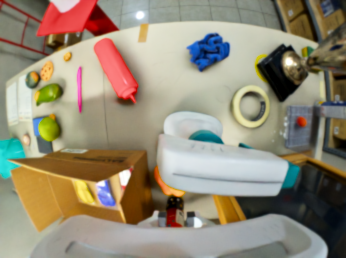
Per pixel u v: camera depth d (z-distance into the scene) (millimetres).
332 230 77
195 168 64
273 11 1006
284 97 285
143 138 340
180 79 317
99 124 344
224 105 318
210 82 313
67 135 356
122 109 335
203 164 63
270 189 60
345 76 486
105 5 1120
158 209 365
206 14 1086
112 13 1133
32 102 355
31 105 356
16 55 654
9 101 366
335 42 91
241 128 322
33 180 223
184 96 321
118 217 338
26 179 203
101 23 515
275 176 59
